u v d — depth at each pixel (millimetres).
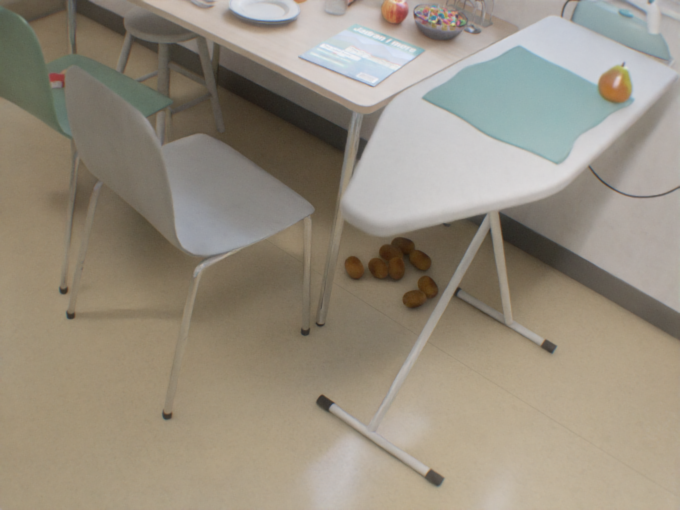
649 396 2275
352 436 2039
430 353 2302
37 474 1809
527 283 2599
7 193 2592
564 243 2617
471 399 2187
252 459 1943
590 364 2349
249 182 2047
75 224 2520
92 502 1778
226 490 1863
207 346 2207
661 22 2086
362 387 2171
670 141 2227
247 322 2299
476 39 2207
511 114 1598
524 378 2272
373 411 2112
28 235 2448
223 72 3257
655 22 1964
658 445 2132
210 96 2922
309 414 2076
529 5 2320
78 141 1831
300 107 3079
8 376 2018
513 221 2701
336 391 2148
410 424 2094
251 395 2098
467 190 1368
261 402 2085
